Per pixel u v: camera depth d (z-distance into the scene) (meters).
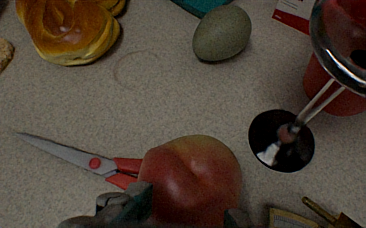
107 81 0.291
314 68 0.257
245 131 0.268
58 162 0.245
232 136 0.265
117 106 0.276
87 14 0.274
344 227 0.185
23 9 0.288
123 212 0.097
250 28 0.280
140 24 0.335
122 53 0.311
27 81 0.287
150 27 0.333
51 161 0.245
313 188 0.242
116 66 0.301
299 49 0.325
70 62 0.291
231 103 0.283
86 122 0.266
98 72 0.296
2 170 0.239
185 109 0.277
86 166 0.235
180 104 0.280
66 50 0.268
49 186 0.234
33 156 0.247
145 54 0.311
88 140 0.257
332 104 0.260
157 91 0.287
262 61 0.313
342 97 0.242
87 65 0.300
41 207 0.225
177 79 0.296
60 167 0.243
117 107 0.275
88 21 0.272
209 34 0.266
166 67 0.303
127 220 0.094
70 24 0.268
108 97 0.281
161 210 0.158
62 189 0.233
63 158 0.238
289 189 0.241
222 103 0.283
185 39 0.325
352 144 0.265
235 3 0.362
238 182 0.175
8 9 0.340
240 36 0.270
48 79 0.289
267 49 0.323
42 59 0.302
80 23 0.269
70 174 0.240
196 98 0.285
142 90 0.287
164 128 0.266
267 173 0.248
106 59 0.306
